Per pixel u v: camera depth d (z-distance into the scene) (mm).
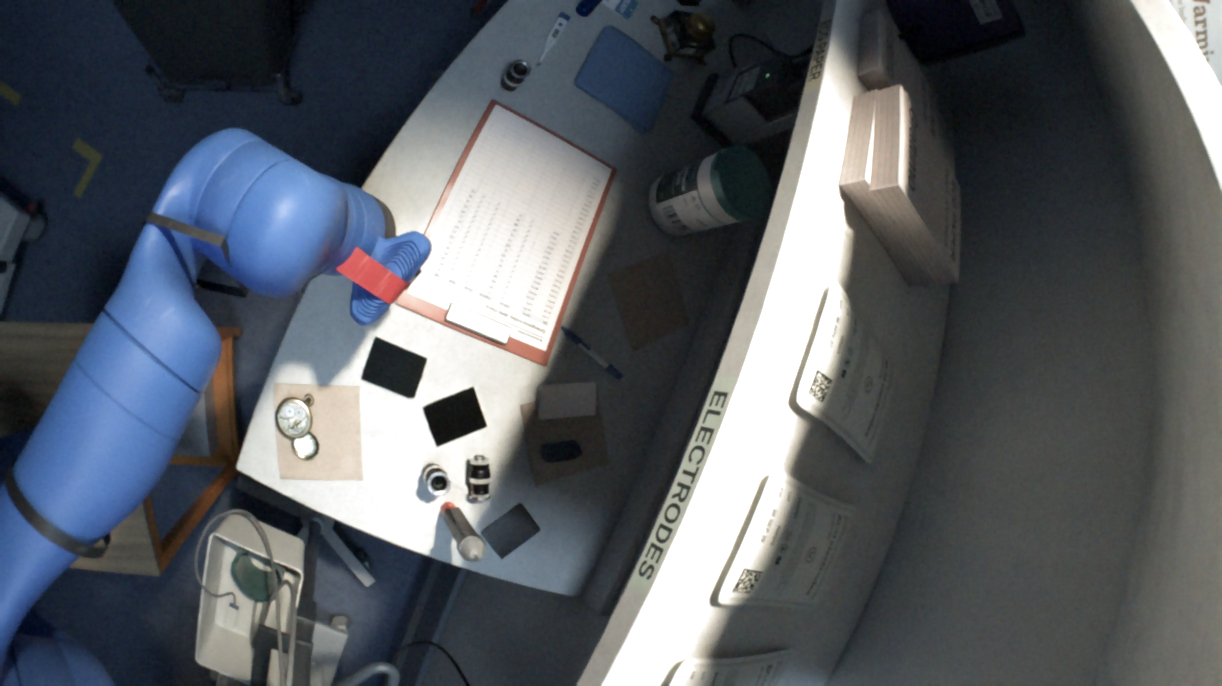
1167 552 93
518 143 631
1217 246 67
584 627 660
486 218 610
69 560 80
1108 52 186
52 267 689
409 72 1352
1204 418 80
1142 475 187
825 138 307
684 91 792
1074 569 208
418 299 565
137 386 118
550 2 655
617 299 714
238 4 615
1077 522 224
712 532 245
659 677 229
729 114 753
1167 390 146
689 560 237
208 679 878
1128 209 257
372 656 1238
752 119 738
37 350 306
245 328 1106
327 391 504
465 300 597
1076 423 261
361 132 1284
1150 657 70
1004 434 325
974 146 469
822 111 308
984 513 308
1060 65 357
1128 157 229
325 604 1178
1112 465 215
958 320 421
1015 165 404
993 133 445
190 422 826
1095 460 232
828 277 300
